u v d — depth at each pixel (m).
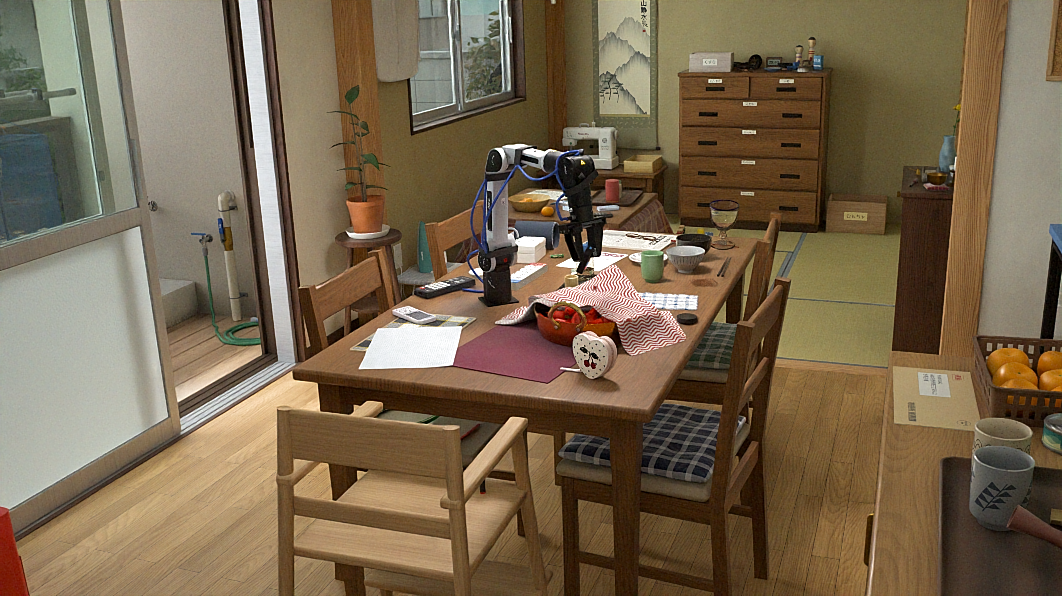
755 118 6.165
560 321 2.382
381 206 4.264
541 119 6.862
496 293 2.696
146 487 3.251
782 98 6.088
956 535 1.122
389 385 2.202
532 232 3.245
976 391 1.527
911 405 1.483
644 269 2.850
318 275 4.386
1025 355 1.539
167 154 4.874
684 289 2.787
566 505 2.394
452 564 1.807
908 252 3.935
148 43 4.727
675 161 6.853
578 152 2.392
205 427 3.702
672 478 2.272
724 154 6.298
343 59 4.367
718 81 6.181
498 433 1.975
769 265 3.125
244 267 4.901
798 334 4.471
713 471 2.203
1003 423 1.224
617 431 2.079
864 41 6.200
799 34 6.327
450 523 1.734
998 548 1.093
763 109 6.132
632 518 2.131
